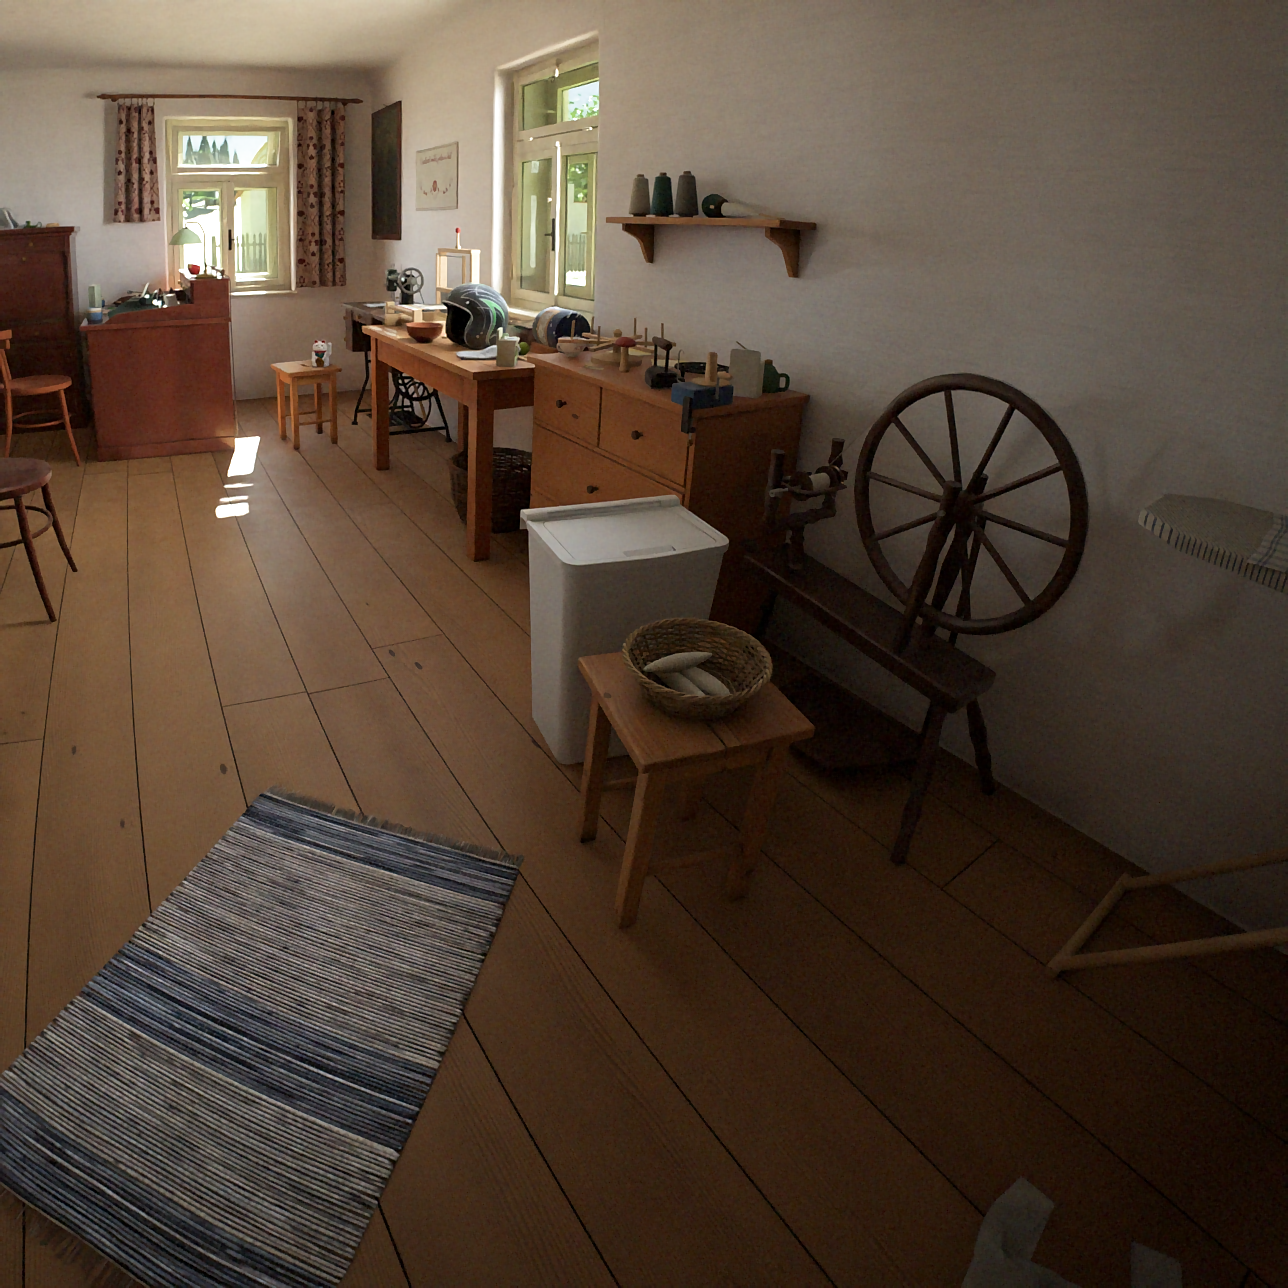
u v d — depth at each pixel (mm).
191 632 2174
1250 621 909
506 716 1813
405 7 3480
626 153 2615
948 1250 519
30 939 1032
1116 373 1162
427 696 1900
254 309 5223
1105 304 1173
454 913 1187
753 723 1094
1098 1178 545
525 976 1050
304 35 3979
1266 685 871
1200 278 990
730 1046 881
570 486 2364
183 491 3409
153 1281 531
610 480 2154
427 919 1174
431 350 2966
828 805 1407
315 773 1580
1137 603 1119
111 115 4548
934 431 1581
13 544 2113
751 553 1783
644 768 1020
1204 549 756
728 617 2007
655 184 2317
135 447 3860
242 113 4902
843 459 1847
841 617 1500
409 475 3712
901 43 1533
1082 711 1212
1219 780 925
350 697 1887
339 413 4938
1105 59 1094
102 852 1272
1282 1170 466
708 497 1866
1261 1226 421
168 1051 862
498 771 1601
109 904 1144
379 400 3703
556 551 1517
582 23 2766
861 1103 745
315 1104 803
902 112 1567
